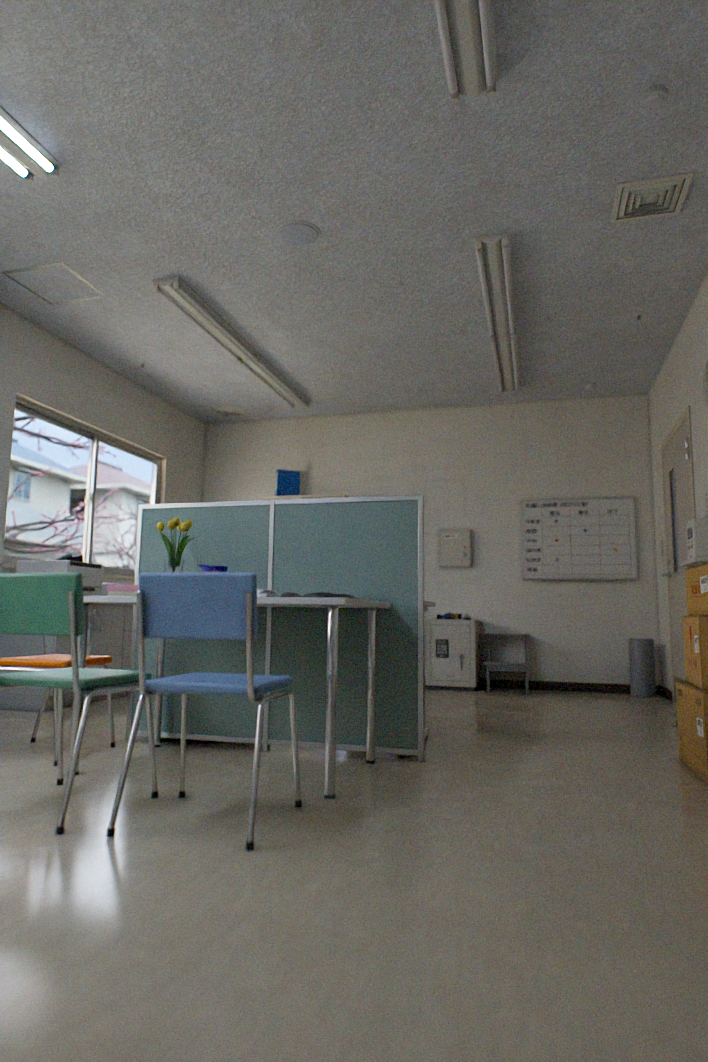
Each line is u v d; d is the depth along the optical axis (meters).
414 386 6.166
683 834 2.031
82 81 2.682
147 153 3.096
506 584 6.353
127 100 2.778
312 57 2.551
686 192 3.308
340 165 3.159
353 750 3.076
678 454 4.971
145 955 1.266
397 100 2.757
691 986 1.185
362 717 3.088
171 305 4.617
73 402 5.312
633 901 1.541
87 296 4.497
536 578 6.215
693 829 2.081
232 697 3.271
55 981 1.172
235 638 1.992
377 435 6.887
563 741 3.553
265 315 4.751
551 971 1.229
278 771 2.775
